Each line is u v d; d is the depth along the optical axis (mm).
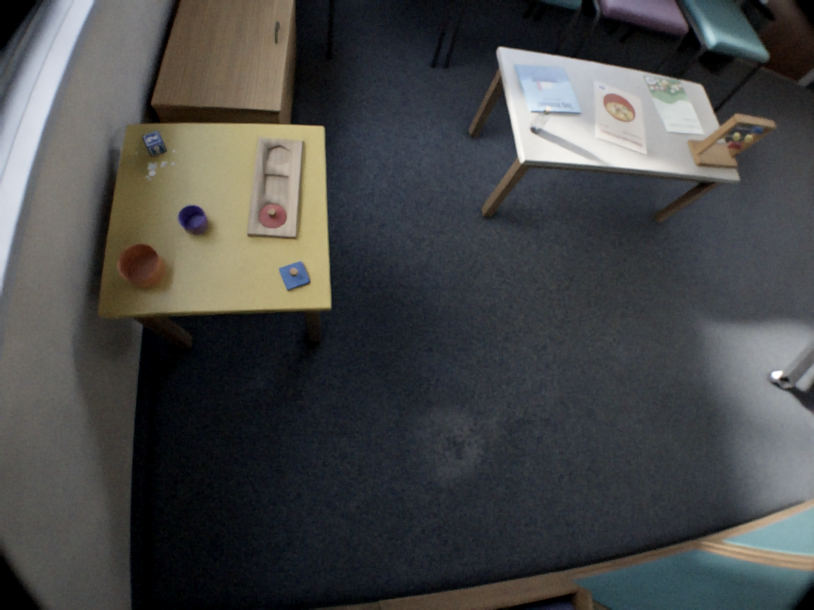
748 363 1794
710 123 1576
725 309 1850
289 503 1258
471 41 1987
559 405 1538
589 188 1869
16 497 606
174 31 1219
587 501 1456
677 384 1676
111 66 939
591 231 1800
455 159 1755
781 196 2203
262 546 1206
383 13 1923
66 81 676
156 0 1158
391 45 1870
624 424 1573
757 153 2263
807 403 1817
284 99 1360
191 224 934
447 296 1568
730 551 1190
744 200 2105
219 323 1367
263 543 1209
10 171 593
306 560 1221
